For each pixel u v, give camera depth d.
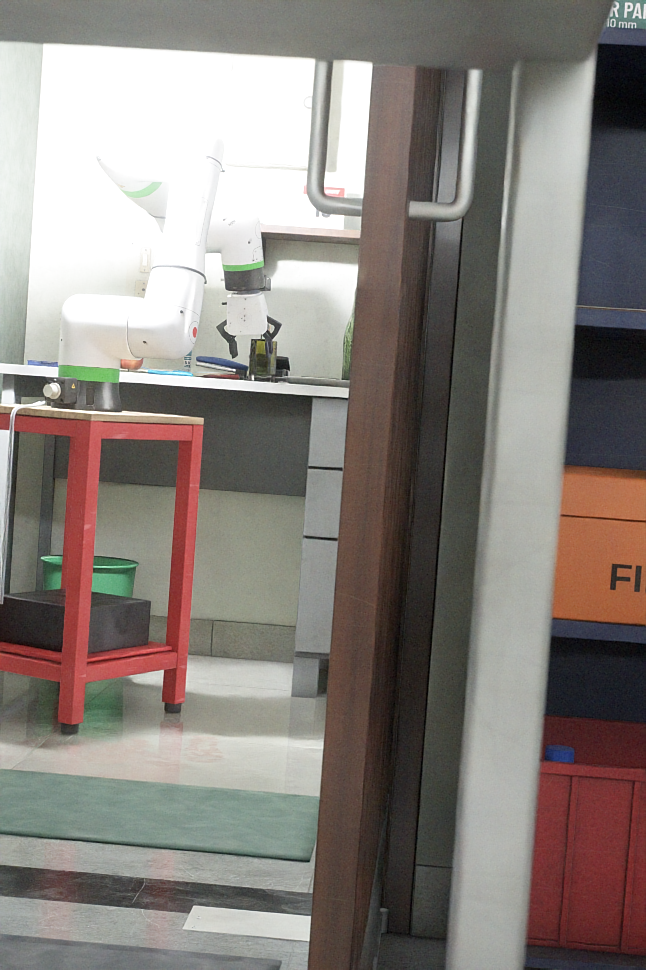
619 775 1.944
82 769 3.167
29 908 2.322
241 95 4.447
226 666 4.452
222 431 4.541
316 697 4.092
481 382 2.287
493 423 0.476
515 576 0.477
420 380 2.332
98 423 3.447
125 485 4.605
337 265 4.536
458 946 0.483
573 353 2.260
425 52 0.470
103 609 3.607
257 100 4.445
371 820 1.630
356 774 1.362
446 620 2.305
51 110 4.571
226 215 4.083
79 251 4.583
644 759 2.239
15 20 0.467
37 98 4.538
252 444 4.537
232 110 4.450
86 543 3.448
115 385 3.659
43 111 4.572
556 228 0.472
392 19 0.432
